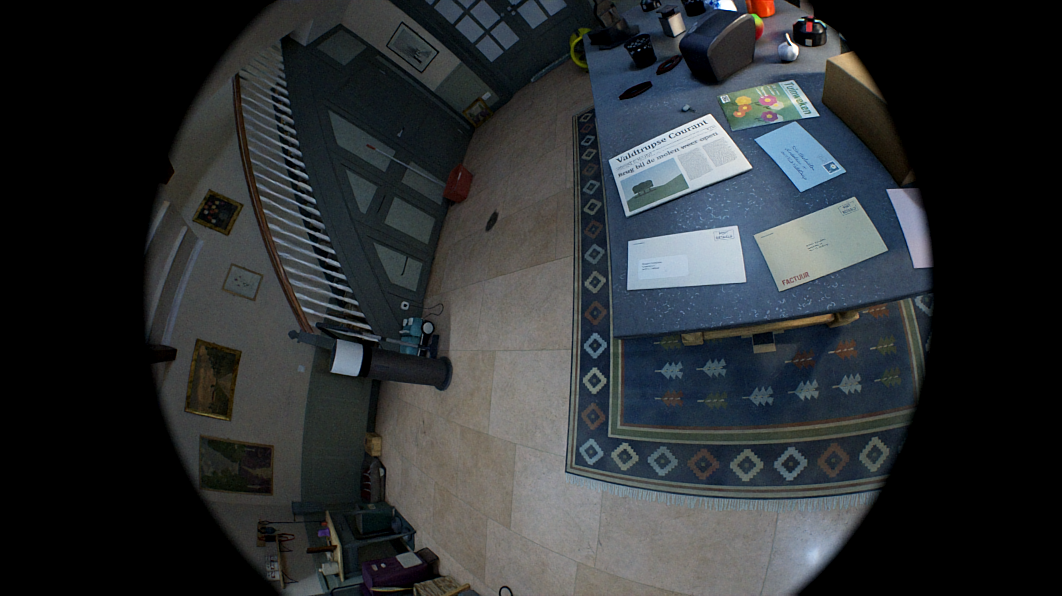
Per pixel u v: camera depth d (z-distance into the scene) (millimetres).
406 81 2773
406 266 2642
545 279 1683
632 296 463
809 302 261
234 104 1477
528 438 1370
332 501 2076
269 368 1951
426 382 1890
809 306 260
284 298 2221
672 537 736
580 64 2146
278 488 1626
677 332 394
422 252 2832
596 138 1804
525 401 1472
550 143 2192
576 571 890
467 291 2241
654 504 846
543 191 2006
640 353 1137
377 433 2737
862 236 212
